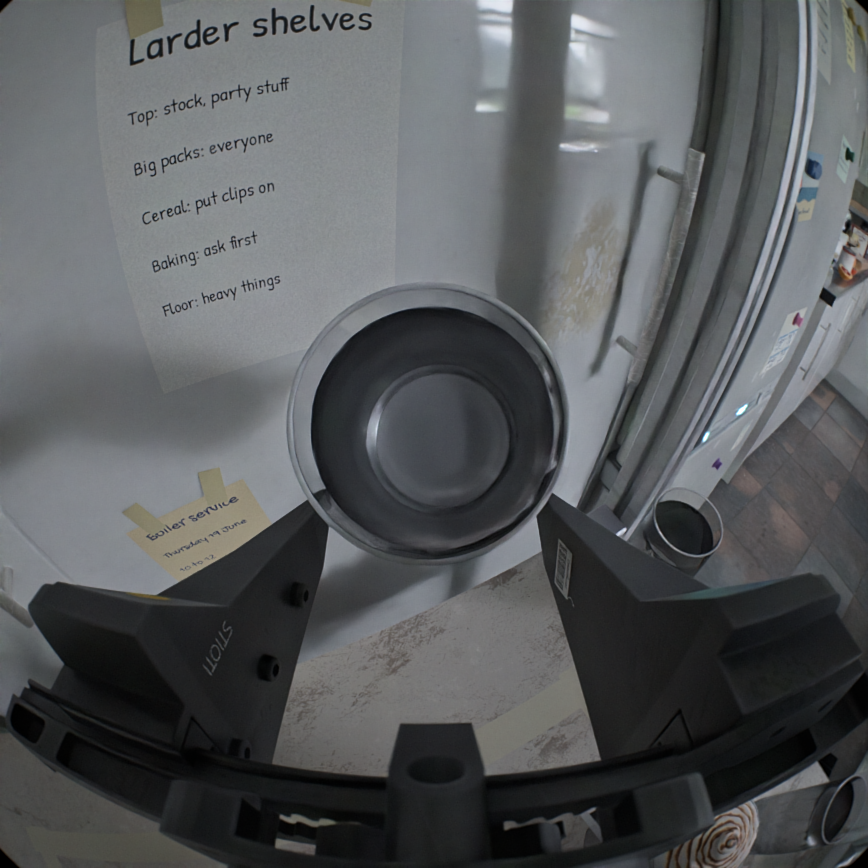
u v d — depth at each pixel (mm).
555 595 109
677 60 220
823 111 259
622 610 75
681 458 348
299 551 101
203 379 235
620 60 208
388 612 581
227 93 141
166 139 141
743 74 142
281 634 89
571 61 200
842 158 350
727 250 223
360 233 228
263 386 261
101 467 228
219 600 70
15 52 54
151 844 187
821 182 355
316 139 179
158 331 201
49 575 246
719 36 212
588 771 51
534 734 302
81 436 208
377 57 160
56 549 239
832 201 411
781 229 195
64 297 158
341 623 535
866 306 1560
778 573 1250
